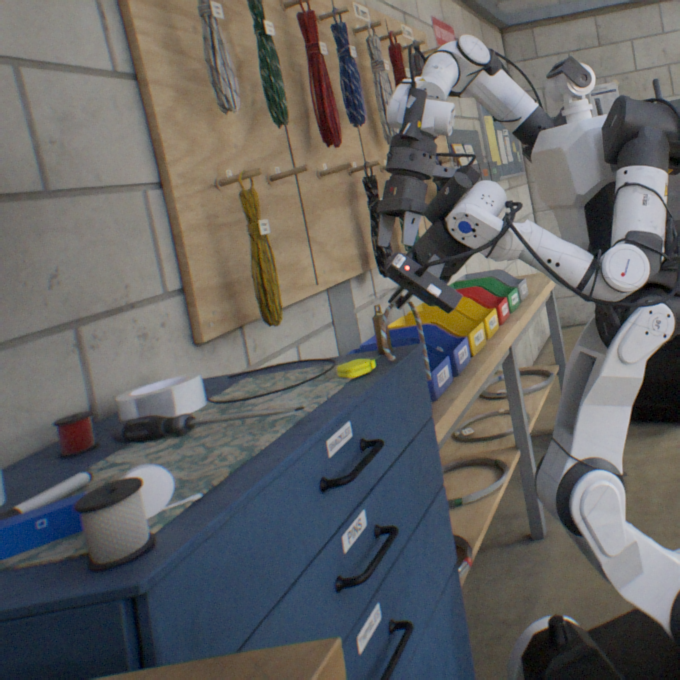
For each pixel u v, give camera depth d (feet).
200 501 2.907
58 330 4.407
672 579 5.285
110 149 4.982
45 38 4.672
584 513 4.874
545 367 11.785
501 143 16.167
